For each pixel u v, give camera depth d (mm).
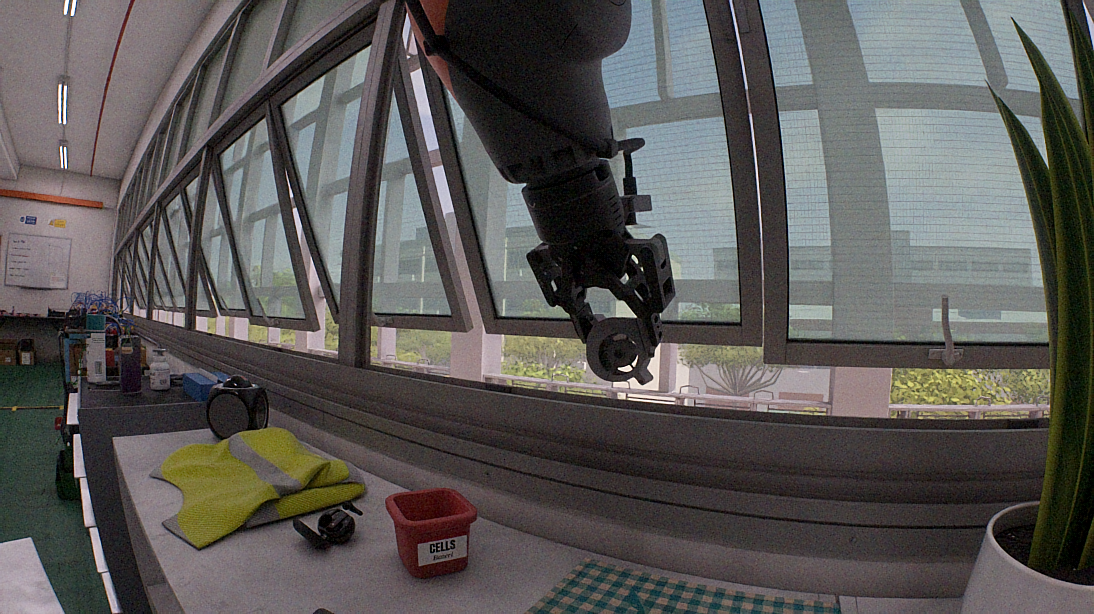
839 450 378
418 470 637
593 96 284
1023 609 101
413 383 693
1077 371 116
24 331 3628
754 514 388
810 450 394
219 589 284
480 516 571
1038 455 249
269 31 2002
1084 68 86
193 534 356
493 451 555
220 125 1440
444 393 656
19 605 112
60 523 997
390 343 2923
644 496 448
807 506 358
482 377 2341
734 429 439
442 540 388
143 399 778
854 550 327
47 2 1178
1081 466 107
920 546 290
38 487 1142
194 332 1448
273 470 560
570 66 260
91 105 2755
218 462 550
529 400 575
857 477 362
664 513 435
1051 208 143
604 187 321
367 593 340
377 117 838
